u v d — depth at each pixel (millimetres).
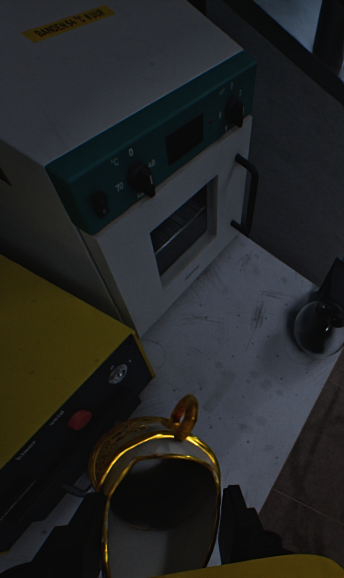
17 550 397
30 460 326
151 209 365
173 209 404
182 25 361
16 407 308
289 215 1116
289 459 1328
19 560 395
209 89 351
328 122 827
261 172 1020
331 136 852
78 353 343
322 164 923
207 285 609
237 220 611
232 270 641
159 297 496
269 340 631
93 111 284
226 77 367
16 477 318
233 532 116
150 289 459
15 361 318
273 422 586
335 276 620
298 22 735
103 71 300
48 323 340
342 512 1359
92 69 296
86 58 297
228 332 599
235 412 562
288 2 741
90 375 343
